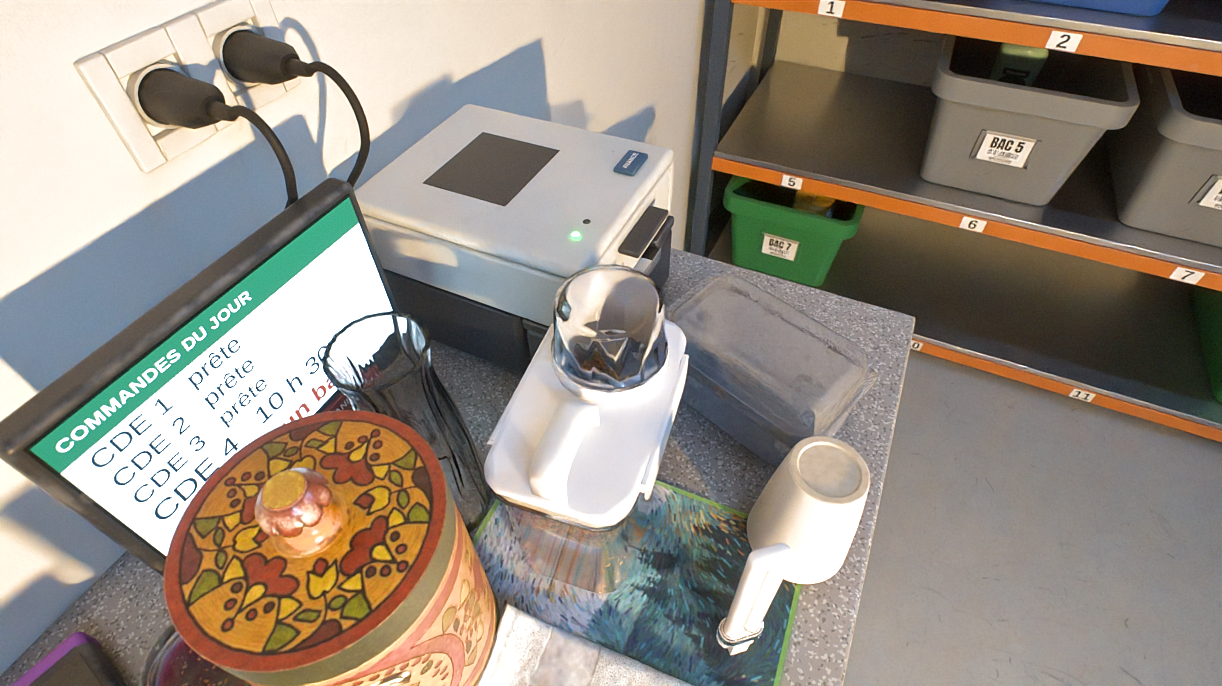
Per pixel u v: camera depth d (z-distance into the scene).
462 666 0.380
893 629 1.298
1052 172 1.357
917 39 1.791
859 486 0.420
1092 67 1.487
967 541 1.423
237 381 0.416
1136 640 1.264
